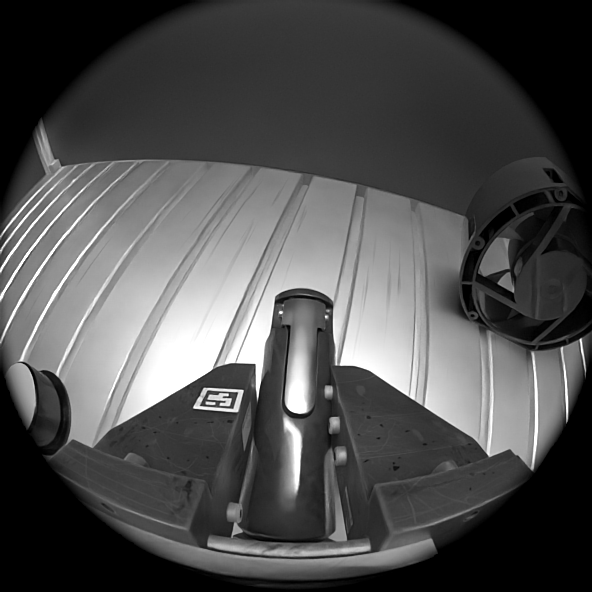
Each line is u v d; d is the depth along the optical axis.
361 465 0.051
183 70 0.172
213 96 0.194
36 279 0.162
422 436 0.059
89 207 0.215
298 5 0.113
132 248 0.182
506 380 0.129
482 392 0.135
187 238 0.187
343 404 0.079
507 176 0.101
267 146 0.229
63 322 0.138
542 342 0.128
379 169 0.219
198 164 0.253
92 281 0.160
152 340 0.139
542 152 0.135
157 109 0.209
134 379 0.124
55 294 0.152
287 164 0.240
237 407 0.075
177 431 0.060
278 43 0.146
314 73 0.163
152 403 0.118
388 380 0.132
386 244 0.192
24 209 0.227
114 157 0.268
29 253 0.178
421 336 0.159
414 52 0.125
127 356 0.131
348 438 0.064
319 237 0.192
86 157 0.273
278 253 0.197
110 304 0.150
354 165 0.223
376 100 0.169
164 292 0.160
